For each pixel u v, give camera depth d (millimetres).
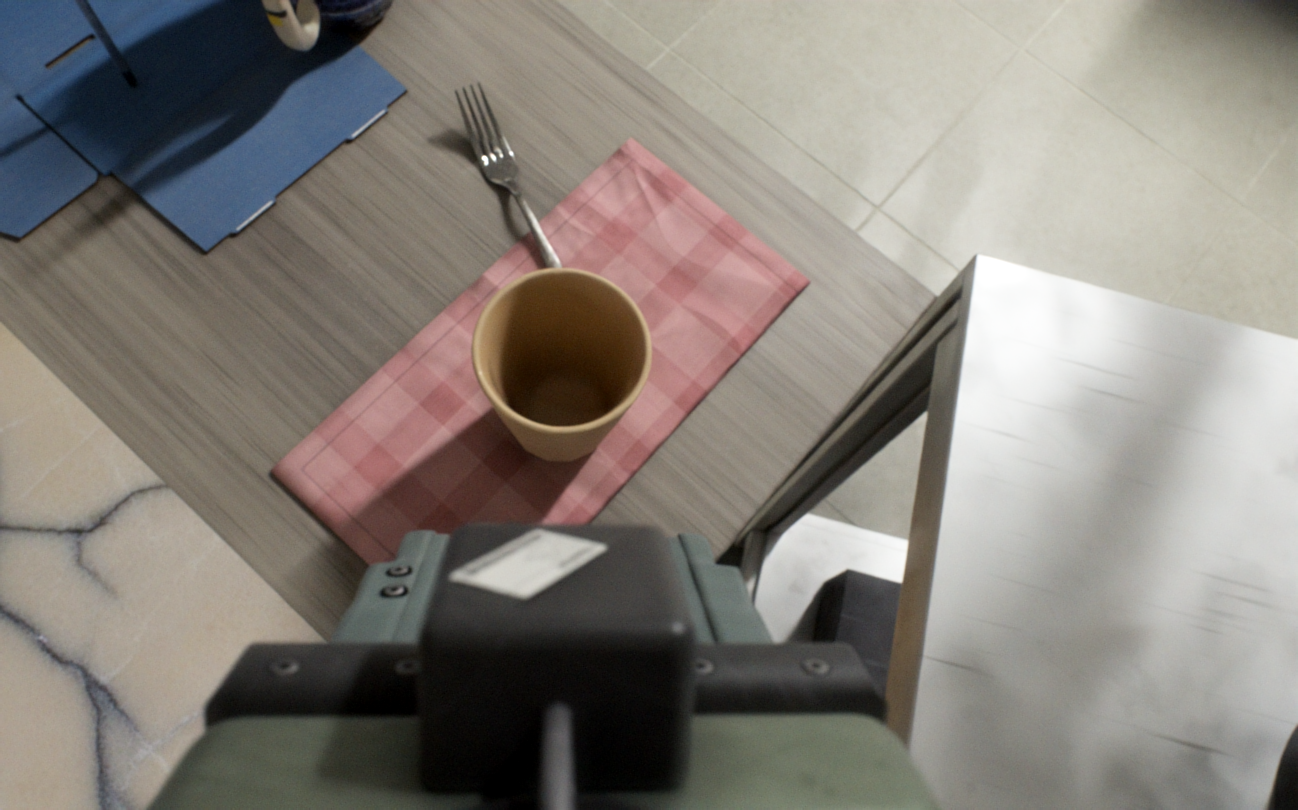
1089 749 487
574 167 589
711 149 602
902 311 574
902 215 1521
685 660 105
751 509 523
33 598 473
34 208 544
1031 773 480
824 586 1135
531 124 597
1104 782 482
